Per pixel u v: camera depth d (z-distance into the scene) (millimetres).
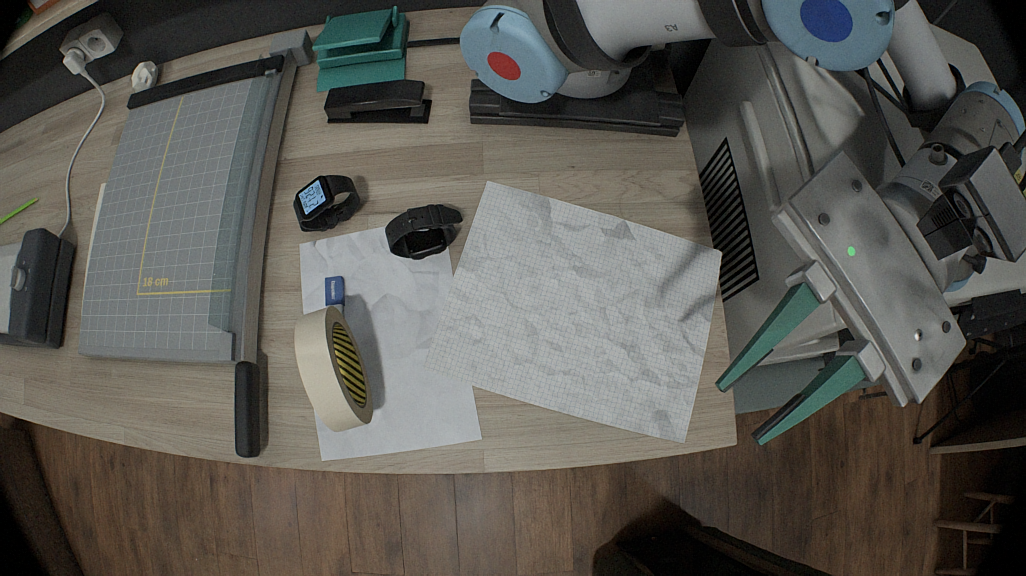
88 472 1109
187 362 484
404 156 560
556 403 479
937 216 163
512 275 518
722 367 492
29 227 535
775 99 460
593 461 464
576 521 1145
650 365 492
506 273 519
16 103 557
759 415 1223
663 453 466
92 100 609
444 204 542
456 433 470
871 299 192
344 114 559
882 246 194
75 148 579
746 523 1131
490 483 1174
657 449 467
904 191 187
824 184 205
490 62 365
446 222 479
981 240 132
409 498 1158
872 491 1136
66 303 499
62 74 552
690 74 793
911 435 1183
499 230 533
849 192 201
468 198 545
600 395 482
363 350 493
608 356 494
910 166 199
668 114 536
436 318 504
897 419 1202
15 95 537
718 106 606
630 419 476
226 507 1123
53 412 451
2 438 940
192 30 578
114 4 468
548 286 515
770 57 462
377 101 534
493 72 376
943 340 178
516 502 1160
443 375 487
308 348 382
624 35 298
